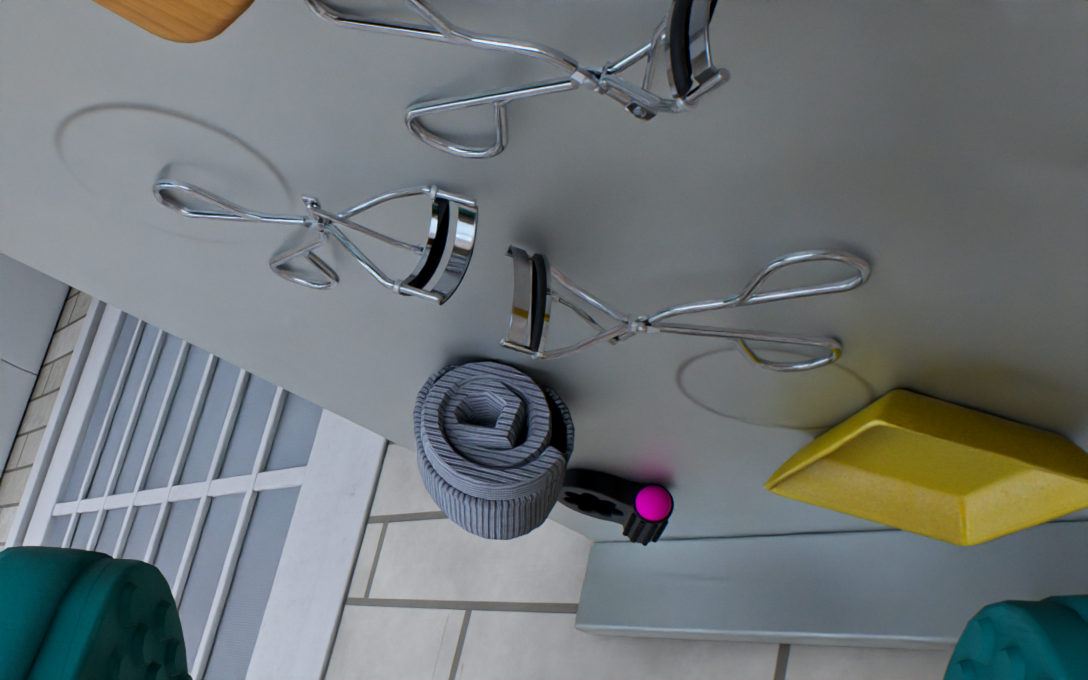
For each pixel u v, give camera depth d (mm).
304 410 1033
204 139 324
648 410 410
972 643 65
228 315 450
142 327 1531
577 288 328
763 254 288
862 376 332
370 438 869
